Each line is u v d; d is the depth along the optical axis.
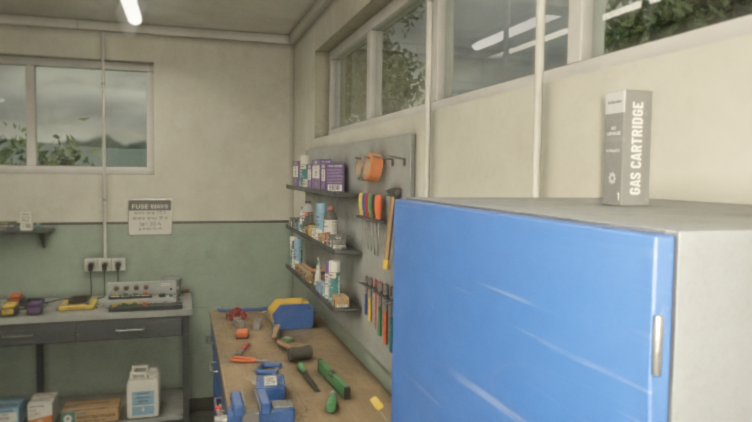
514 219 0.652
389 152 2.500
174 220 4.604
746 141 0.938
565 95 1.383
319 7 3.675
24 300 4.077
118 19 4.298
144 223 4.542
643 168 0.827
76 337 3.887
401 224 0.991
